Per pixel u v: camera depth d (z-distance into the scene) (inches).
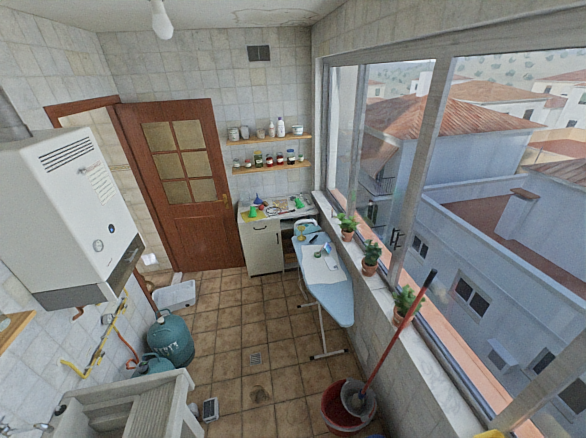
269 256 110.73
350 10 54.83
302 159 103.91
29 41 50.09
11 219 36.01
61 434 42.75
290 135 97.86
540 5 20.83
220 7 55.96
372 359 70.33
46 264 40.87
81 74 65.46
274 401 73.06
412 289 48.96
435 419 44.01
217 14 62.23
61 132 41.20
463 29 31.20
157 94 86.16
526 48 24.83
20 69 47.24
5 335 33.24
